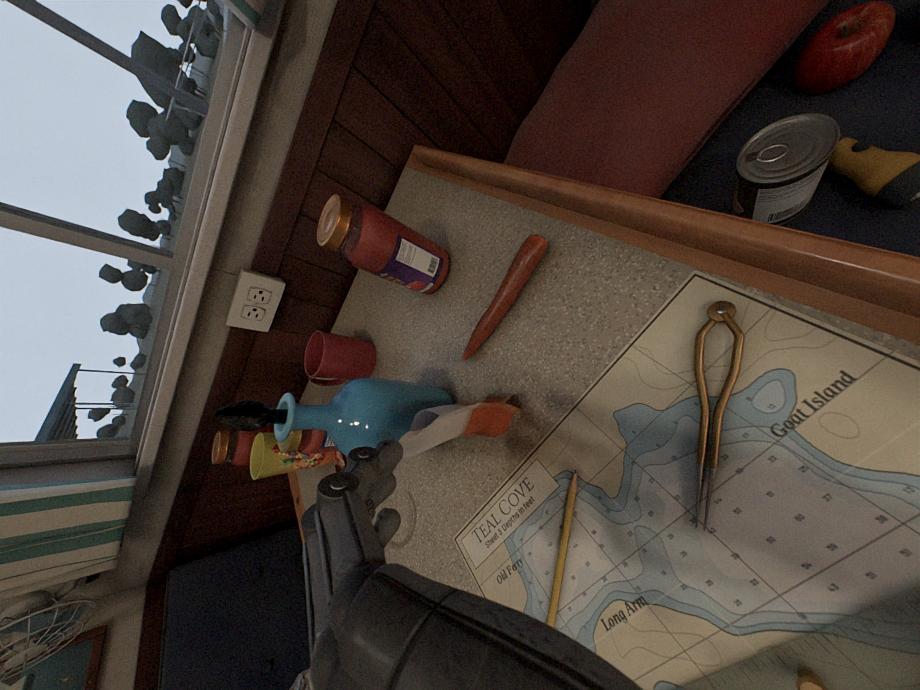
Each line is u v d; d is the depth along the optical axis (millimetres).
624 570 230
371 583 75
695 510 207
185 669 677
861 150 321
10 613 567
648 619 215
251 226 504
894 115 335
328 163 515
